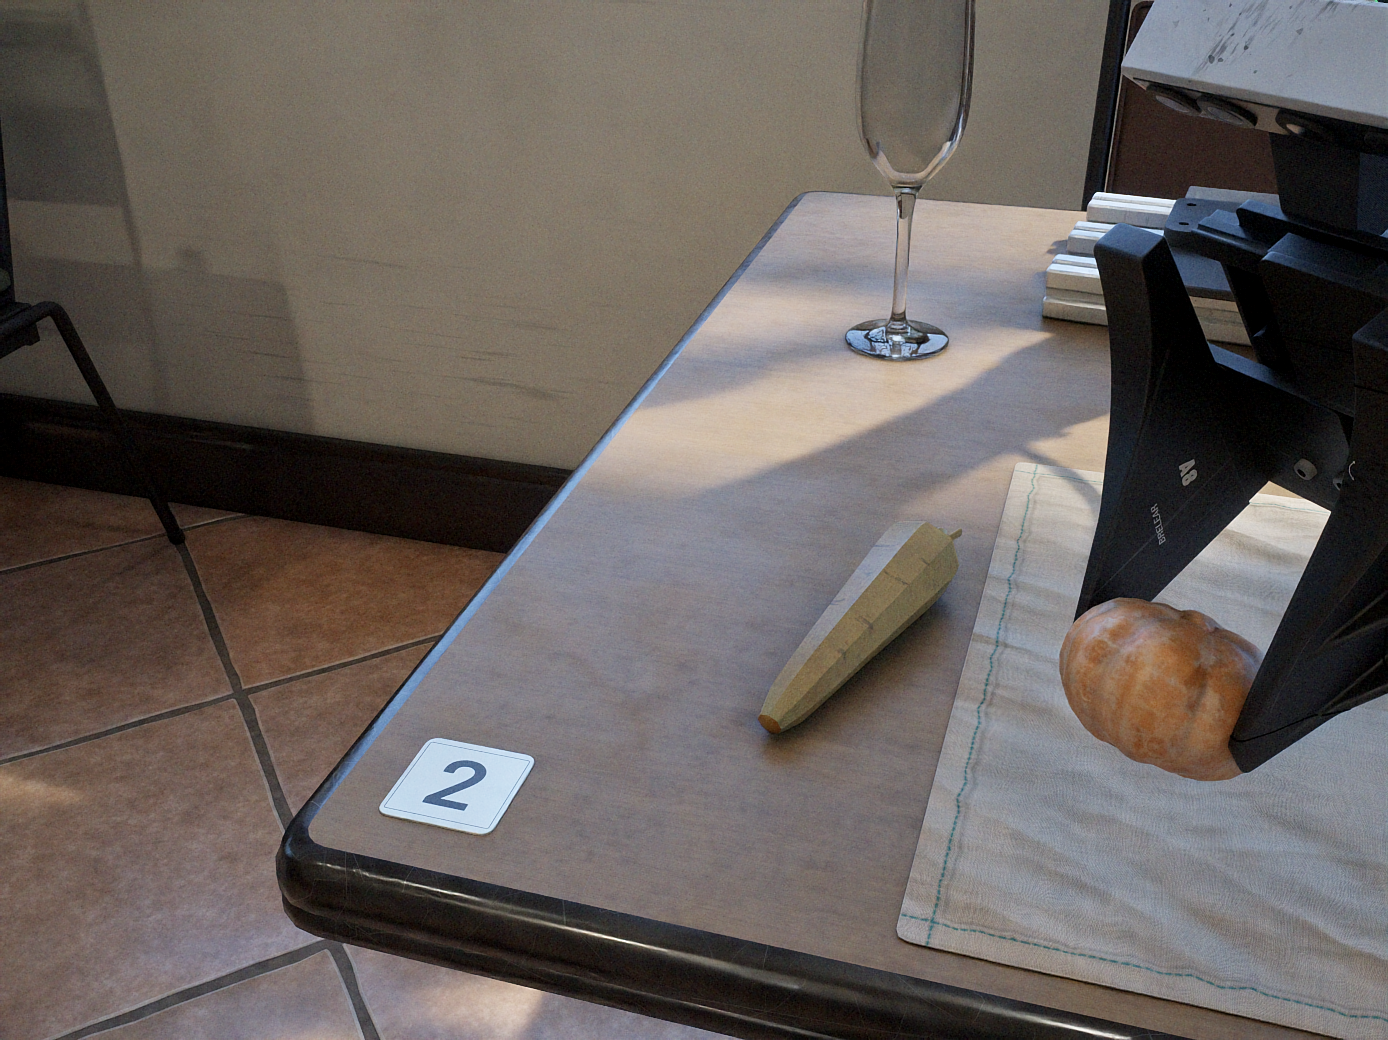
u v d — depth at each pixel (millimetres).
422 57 1668
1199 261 783
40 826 1489
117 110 1830
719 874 418
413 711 489
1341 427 364
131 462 1891
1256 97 310
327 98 1731
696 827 436
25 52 1828
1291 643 340
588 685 501
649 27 1569
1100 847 425
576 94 1633
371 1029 1253
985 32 1467
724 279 1691
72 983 1300
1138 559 405
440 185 1743
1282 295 342
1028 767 458
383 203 1780
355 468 1978
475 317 1822
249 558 1969
